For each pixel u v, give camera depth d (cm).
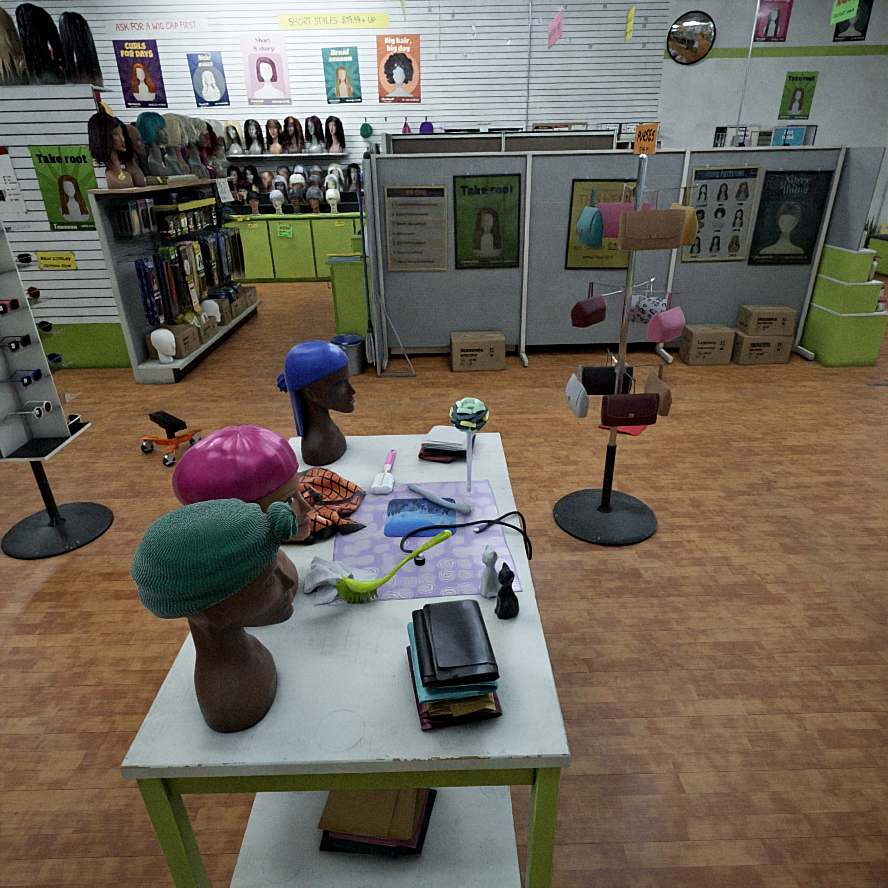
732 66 846.3
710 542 278.3
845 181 468.2
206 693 96.8
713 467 343.7
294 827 134.7
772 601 241.4
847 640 221.6
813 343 513.5
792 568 260.1
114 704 201.7
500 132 643.4
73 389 481.5
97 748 186.7
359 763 93.3
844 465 342.9
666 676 208.1
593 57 839.0
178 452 374.4
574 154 463.7
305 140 877.8
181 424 361.6
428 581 131.7
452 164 465.3
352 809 130.5
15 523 304.2
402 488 168.6
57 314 508.9
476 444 193.3
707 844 157.6
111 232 450.3
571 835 160.3
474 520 153.2
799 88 859.1
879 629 226.3
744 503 308.3
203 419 421.0
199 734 97.8
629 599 244.1
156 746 96.0
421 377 491.8
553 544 279.2
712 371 491.7
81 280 497.2
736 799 168.3
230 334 615.9
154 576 85.0
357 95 854.1
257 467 107.3
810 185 475.5
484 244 490.9
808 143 889.6
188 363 500.7
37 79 445.7
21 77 449.9
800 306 517.5
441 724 97.5
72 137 452.0
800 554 268.9
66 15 427.5
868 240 924.1
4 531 297.7
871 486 321.3
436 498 159.0
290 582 98.2
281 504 93.6
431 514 155.9
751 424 396.1
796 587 248.8
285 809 138.5
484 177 469.2
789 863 153.0
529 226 485.8
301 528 119.3
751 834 159.7
